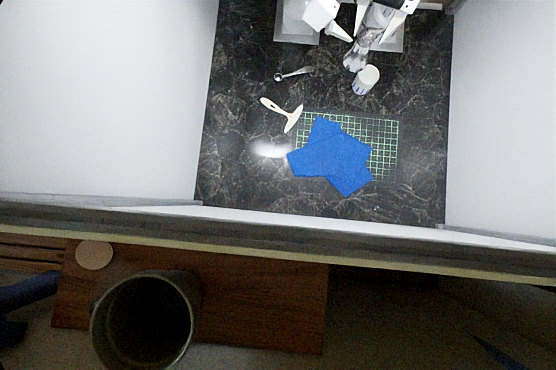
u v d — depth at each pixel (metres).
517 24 0.689
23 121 0.299
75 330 0.750
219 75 0.945
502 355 0.763
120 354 0.578
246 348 0.743
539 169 0.591
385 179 0.907
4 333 0.610
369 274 1.692
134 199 0.503
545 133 0.586
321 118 0.926
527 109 0.636
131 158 0.510
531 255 0.183
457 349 0.881
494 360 0.838
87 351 0.662
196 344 0.737
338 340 0.845
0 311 0.660
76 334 0.731
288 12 0.880
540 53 0.616
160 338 0.652
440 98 0.939
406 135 0.925
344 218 0.896
